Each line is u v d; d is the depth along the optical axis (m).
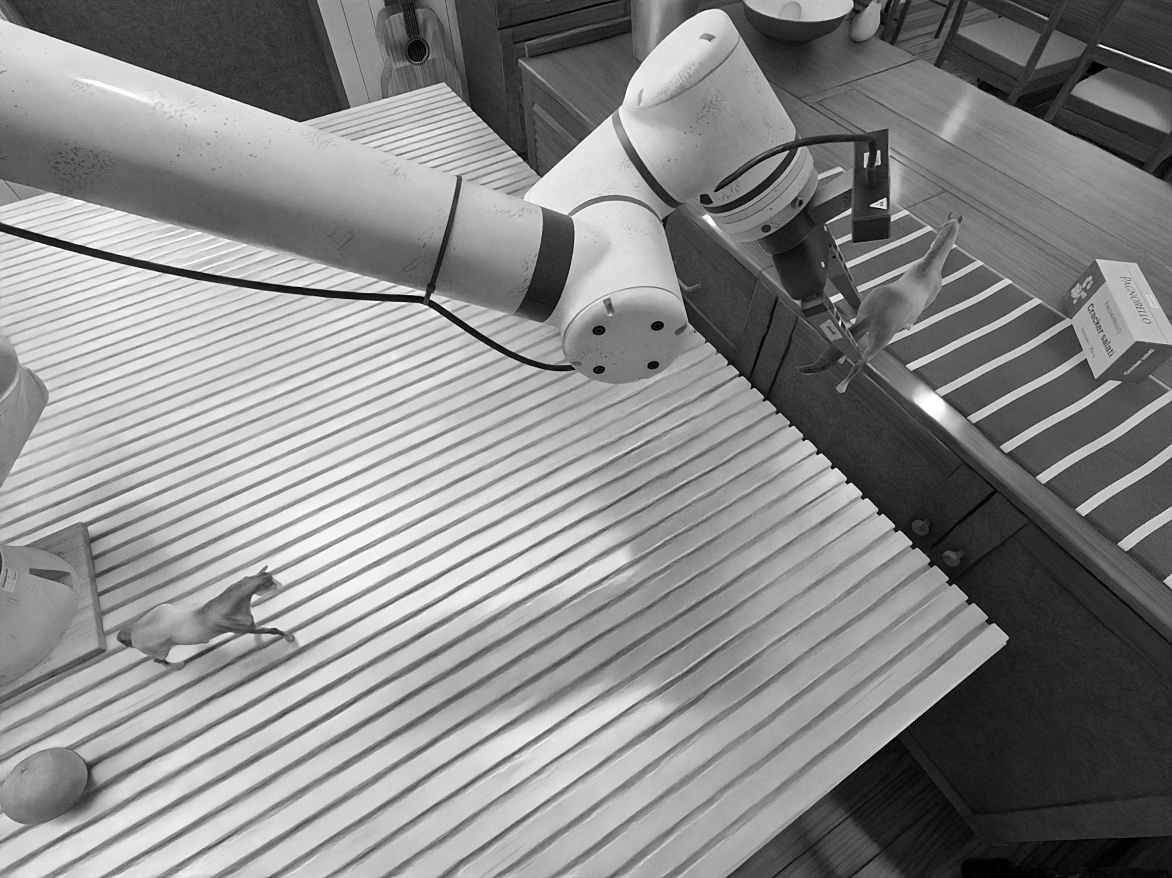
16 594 0.770
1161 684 0.779
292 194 0.373
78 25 2.143
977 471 0.877
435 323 1.184
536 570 0.899
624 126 0.507
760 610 0.849
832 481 0.969
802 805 0.713
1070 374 0.956
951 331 1.012
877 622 0.838
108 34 2.199
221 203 0.367
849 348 0.647
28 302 1.229
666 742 0.753
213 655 0.819
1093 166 1.295
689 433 1.026
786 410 1.239
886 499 1.088
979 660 0.807
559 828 0.702
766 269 1.115
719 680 0.807
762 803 0.725
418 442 1.021
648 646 0.821
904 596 0.859
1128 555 0.780
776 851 1.325
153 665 0.812
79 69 0.332
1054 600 0.868
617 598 0.873
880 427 1.026
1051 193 1.240
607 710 0.775
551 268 0.438
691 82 0.457
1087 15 2.565
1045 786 1.039
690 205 1.226
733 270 1.188
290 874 0.679
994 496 0.875
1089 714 0.897
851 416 1.077
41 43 0.331
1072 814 1.002
